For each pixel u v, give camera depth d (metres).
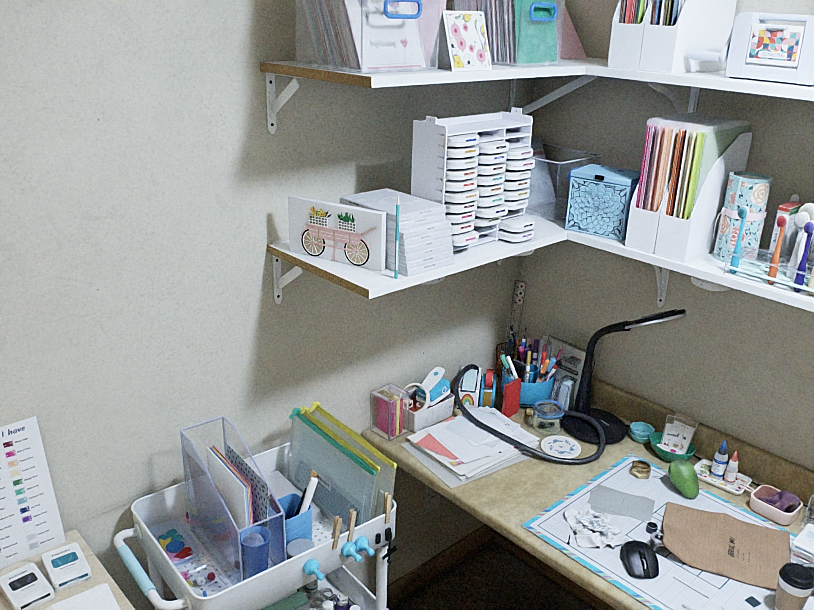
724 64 1.686
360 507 1.581
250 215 1.604
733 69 1.482
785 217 1.429
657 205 1.650
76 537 1.494
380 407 2.029
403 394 2.083
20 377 1.365
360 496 1.579
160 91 1.386
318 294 1.802
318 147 1.672
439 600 2.432
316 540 1.615
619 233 1.752
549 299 2.267
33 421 1.405
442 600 2.432
